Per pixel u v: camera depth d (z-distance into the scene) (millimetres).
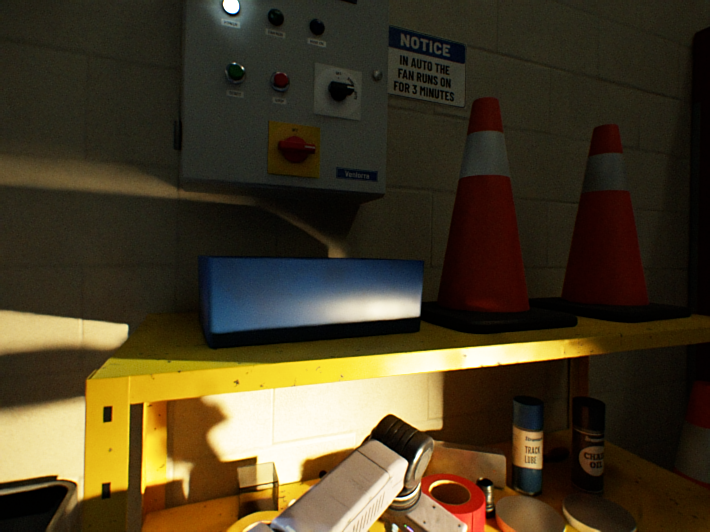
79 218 755
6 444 716
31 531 699
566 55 1216
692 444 1095
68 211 748
